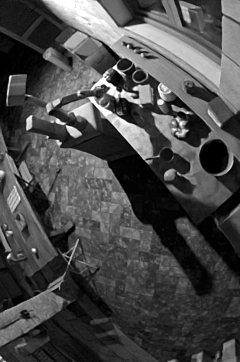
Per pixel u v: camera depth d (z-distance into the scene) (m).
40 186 2.834
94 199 2.418
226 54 0.454
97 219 2.399
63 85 2.706
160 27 0.883
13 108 3.319
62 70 2.747
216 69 0.800
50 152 2.750
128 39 1.061
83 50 2.067
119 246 2.278
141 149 1.256
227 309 1.655
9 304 1.654
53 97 2.783
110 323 2.334
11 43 3.650
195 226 1.924
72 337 2.729
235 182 1.012
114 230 2.304
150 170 2.137
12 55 3.770
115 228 2.299
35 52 3.203
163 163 1.198
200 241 1.893
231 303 1.645
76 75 2.606
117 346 2.284
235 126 0.820
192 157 1.125
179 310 1.927
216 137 1.061
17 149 2.874
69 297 2.232
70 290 2.358
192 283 1.893
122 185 2.270
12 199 2.022
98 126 1.435
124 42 1.037
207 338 1.692
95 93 1.144
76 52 2.032
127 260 2.234
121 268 2.263
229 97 0.738
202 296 1.824
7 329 1.092
